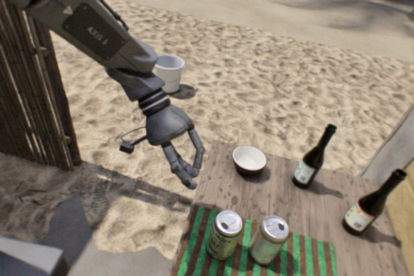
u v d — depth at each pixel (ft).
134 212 5.214
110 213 5.133
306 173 2.604
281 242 1.849
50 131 5.082
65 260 1.769
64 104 4.953
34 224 4.786
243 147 2.891
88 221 4.962
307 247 2.251
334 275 2.100
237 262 2.080
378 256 2.287
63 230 4.777
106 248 4.632
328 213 2.562
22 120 5.071
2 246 1.689
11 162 5.768
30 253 1.678
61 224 4.856
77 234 4.755
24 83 4.455
